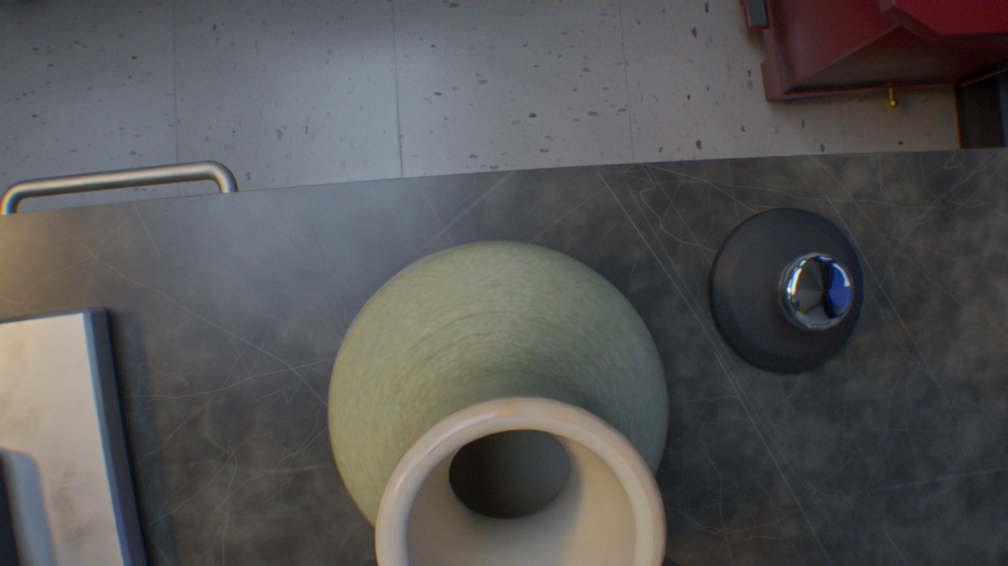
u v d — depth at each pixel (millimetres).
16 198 336
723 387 226
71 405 207
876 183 227
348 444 167
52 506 207
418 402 145
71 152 1105
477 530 125
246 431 222
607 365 158
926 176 227
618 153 1128
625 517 99
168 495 221
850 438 227
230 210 221
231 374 222
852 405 227
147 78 1107
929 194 227
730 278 219
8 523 204
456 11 1120
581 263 181
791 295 200
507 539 125
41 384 207
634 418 161
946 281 228
